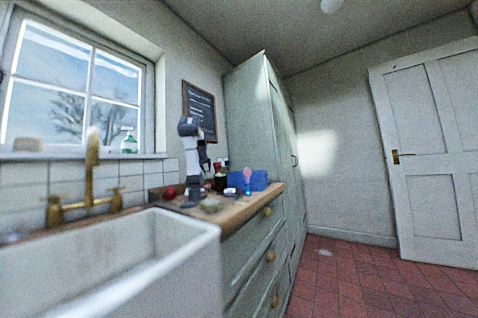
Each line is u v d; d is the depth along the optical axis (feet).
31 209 1.294
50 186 1.429
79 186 1.632
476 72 2.917
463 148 3.054
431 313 2.182
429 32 3.735
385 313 2.366
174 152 2.857
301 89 6.155
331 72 5.440
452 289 2.503
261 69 3.767
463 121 3.062
